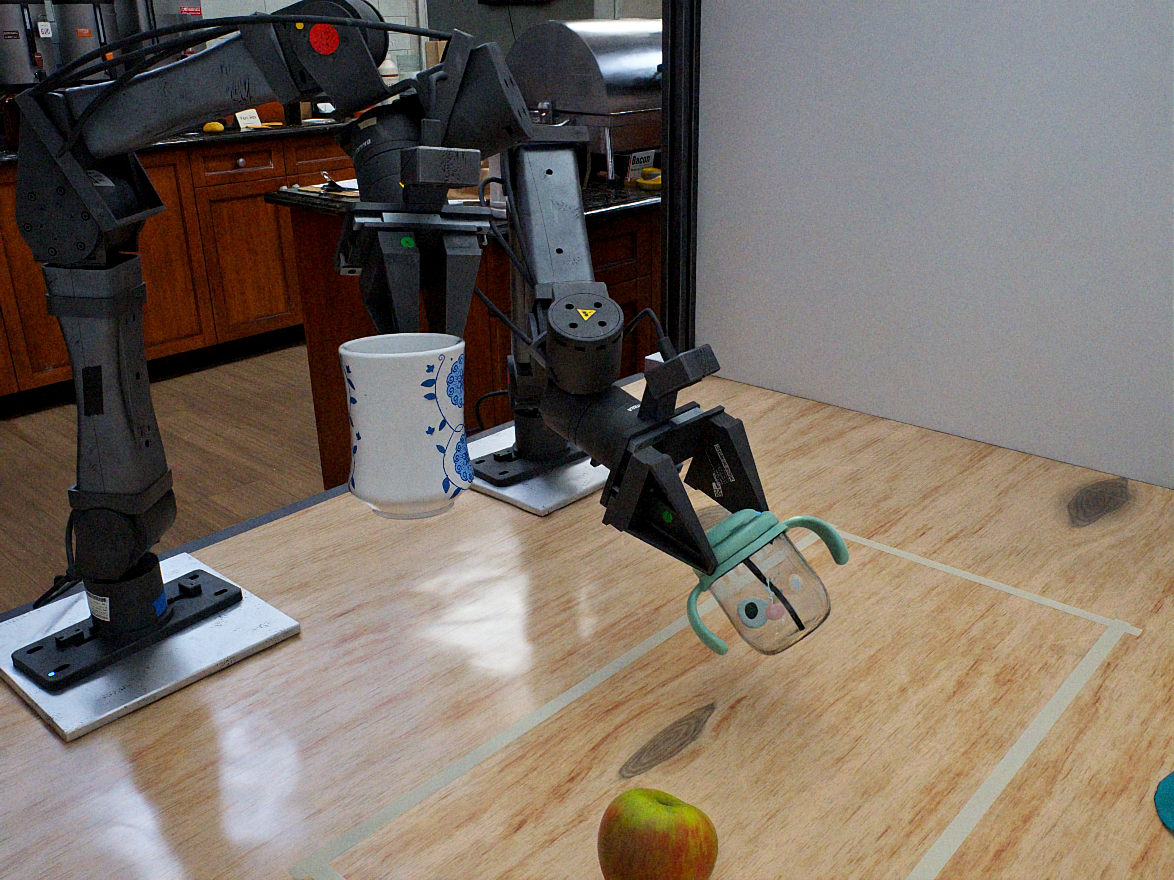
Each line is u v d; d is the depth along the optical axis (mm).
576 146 1034
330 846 716
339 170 4429
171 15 3962
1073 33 1157
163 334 4045
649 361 1615
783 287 1508
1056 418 1293
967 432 1379
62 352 3784
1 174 3492
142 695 865
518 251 1137
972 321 1331
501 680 894
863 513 1180
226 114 765
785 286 1505
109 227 780
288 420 3681
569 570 1070
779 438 1394
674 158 1525
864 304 1427
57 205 780
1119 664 898
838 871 687
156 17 3979
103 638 924
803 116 1409
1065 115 1187
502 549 1115
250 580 1062
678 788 764
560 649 936
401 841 720
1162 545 1096
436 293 737
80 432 855
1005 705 848
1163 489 1224
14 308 3622
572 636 956
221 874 694
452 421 661
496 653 932
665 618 981
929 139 1301
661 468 789
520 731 829
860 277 1420
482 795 761
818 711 846
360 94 733
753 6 1412
